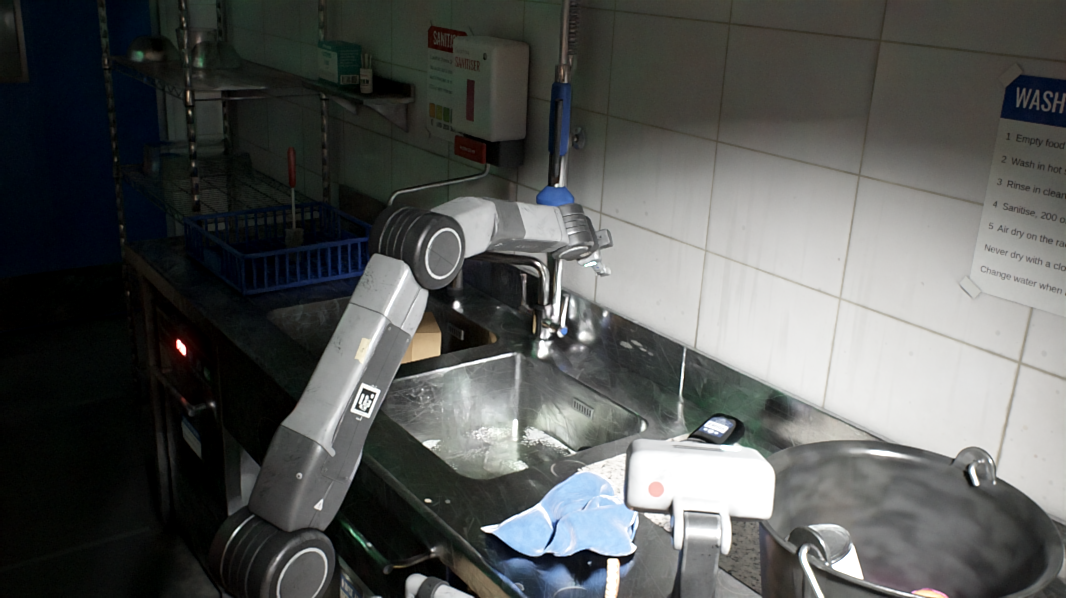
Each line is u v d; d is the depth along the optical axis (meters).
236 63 3.211
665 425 1.795
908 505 1.165
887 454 1.166
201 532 2.719
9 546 2.883
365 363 1.016
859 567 1.108
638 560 1.391
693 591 0.597
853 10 1.486
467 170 2.438
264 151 3.512
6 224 4.250
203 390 2.476
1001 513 1.082
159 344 2.786
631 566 1.377
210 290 2.371
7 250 4.282
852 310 1.574
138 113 4.430
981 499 1.106
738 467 0.616
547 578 1.342
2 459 3.351
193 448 2.639
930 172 1.426
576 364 2.042
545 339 2.142
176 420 2.738
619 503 1.435
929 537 1.156
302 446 0.993
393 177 2.757
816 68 1.556
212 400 2.427
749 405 1.768
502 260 2.114
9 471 3.280
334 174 3.068
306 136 3.195
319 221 2.859
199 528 2.729
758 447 1.730
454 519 1.470
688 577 0.595
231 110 3.717
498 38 2.207
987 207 1.363
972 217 1.384
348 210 2.990
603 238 1.384
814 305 1.634
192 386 2.552
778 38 1.607
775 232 1.677
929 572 1.159
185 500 2.806
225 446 2.336
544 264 2.110
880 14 1.450
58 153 4.287
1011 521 1.067
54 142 4.264
